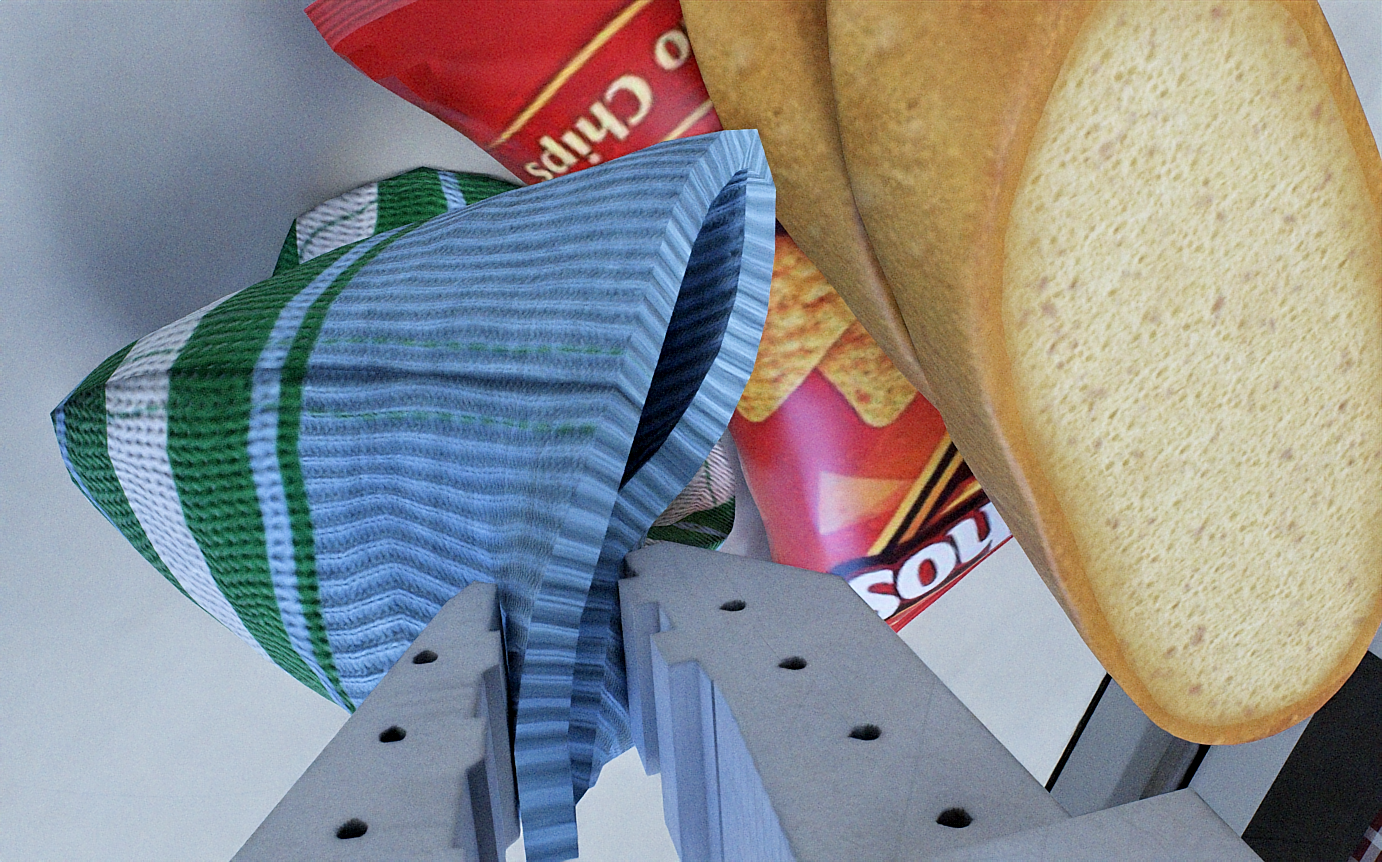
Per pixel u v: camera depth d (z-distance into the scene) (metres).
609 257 0.122
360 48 0.188
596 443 0.111
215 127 0.218
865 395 0.225
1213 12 0.160
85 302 0.220
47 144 0.209
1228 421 0.189
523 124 0.193
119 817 0.261
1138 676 0.203
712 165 0.128
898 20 0.158
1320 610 0.212
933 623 0.331
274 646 0.143
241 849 0.085
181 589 0.157
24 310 0.217
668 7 0.190
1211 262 0.176
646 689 0.113
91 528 0.236
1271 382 0.189
